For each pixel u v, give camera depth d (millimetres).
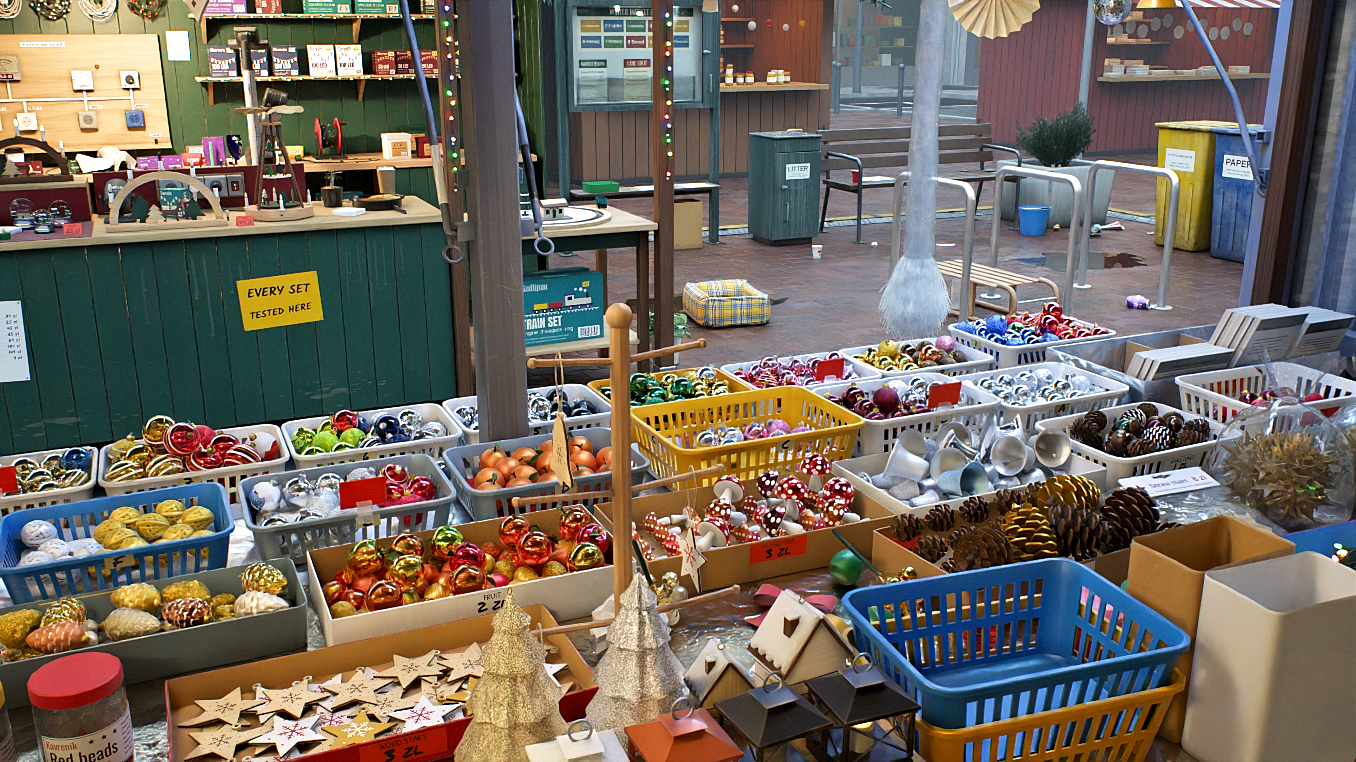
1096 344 2128
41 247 4174
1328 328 2004
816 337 6250
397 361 4842
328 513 1466
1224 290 7364
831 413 1734
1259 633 949
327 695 1106
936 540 1336
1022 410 1806
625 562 955
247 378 4612
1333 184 2175
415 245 4748
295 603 1288
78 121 6063
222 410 4603
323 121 6596
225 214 4749
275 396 4674
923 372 2127
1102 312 6794
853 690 817
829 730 861
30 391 4304
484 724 803
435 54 6564
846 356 2204
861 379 2060
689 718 772
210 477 1644
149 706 1116
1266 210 2167
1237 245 8198
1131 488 1355
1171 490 1491
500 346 1630
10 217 4464
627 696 823
